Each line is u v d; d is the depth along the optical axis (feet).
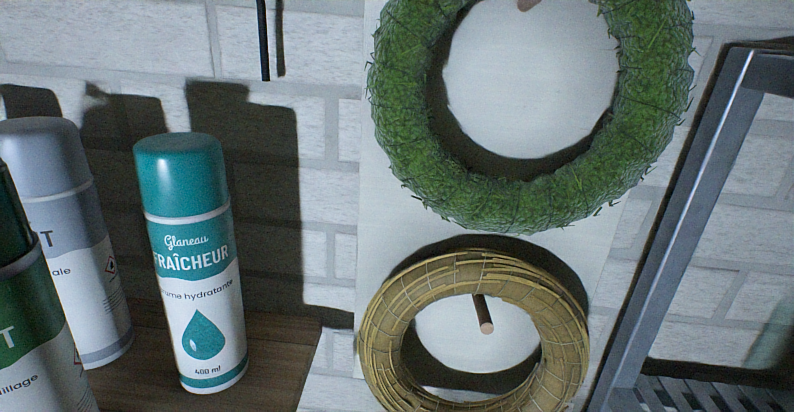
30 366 0.810
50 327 0.838
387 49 0.924
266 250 1.574
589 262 1.324
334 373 1.831
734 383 1.642
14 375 0.792
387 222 1.327
